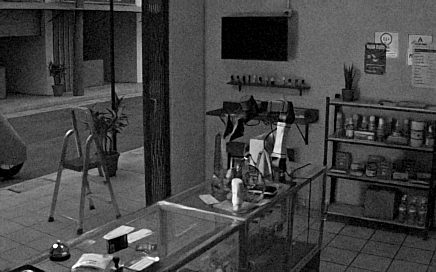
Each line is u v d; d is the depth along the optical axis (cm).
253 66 527.4
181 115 531.2
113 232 211.9
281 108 274.5
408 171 451.5
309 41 490.6
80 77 1511.3
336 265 389.6
